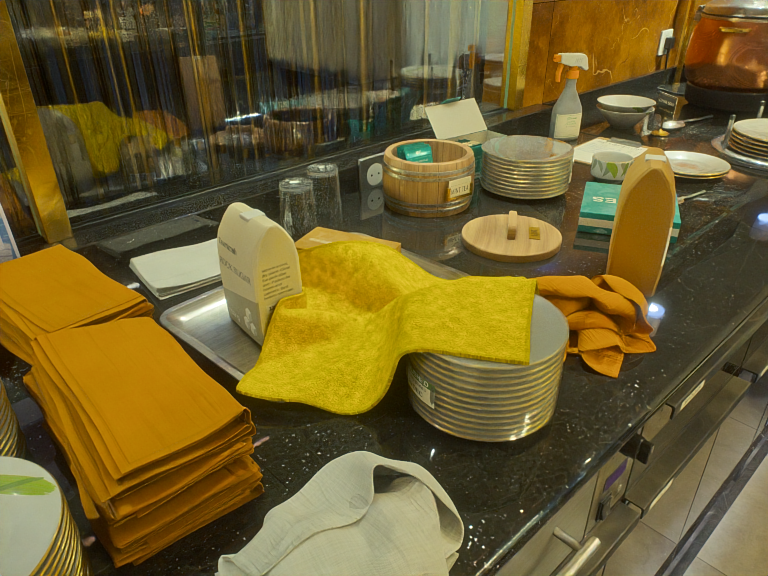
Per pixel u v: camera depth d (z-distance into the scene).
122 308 0.735
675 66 2.268
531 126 1.691
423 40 2.065
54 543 0.425
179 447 0.504
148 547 0.521
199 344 0.778
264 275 0.743
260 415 0.688
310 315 0.782
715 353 0.855
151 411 0.548
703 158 1.418
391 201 1.206
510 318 0.651
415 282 0.880
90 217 1.053
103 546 0.539
